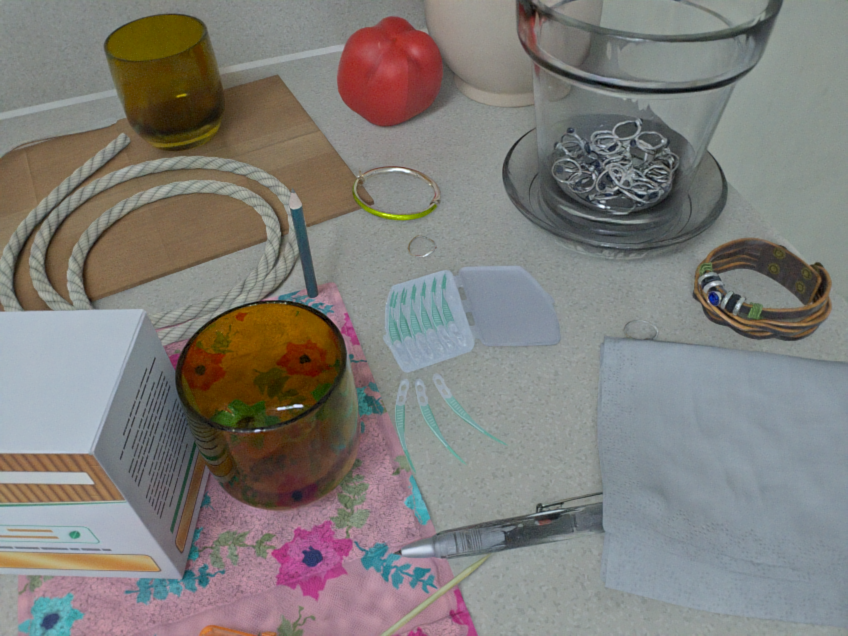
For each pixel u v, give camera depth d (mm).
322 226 539
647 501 363
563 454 404
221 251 520
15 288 502
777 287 483
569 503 384
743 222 527
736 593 346
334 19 696
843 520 365
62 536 328
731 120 974
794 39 912
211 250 521
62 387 297
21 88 648
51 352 310
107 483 291
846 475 381
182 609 349
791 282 475
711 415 412
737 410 414
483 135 610
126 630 343
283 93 659
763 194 1099
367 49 571
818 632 335
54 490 297
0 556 348
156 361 333
